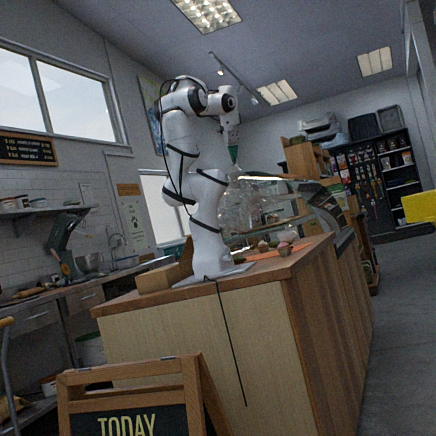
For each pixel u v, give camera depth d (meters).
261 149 12.046
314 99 11.518
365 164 11.392
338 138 10.914
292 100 11.301
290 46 8.710
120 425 1.497
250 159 12.133
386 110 11.183
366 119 11.285
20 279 4.647
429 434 2.417
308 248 2.351
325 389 2.001
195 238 2.118
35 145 5.278
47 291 4.518
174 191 2.119
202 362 1.445
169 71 8.740
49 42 5.985
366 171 11.340
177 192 2.080
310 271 2.275
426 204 0.875
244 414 1.886
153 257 7.078
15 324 3.441
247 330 1.863
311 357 1.913
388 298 5.532
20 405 3.590
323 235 2.988
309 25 8.134
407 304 5.057
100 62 7.022
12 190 4.819
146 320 1.972
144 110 7.982
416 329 4.147
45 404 3.645
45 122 5.716
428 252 8.129
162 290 2.058
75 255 5.483
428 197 0.867
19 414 3.549
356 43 9.118
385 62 10.273
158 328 1.961
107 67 7.177
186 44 7.952
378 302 5.458
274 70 9.552
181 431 1.409
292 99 11.228
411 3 7.628
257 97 10.717
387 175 11.278
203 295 1.902
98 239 5.958
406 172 11.166
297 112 11.763
